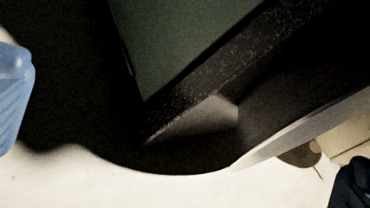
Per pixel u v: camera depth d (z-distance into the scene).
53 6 0.461
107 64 0.451
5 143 0.091
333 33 0.311
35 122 0.323
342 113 0.498
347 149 0.516
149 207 0.341
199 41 0.356
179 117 0.342
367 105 0.486
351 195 0.086
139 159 0.375
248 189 0.464
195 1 0.372
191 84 0.337
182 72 0.370
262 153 0.463
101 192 0.318
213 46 0.347
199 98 0.326
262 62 0.303
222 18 0.340
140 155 0.380
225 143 0.504
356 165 0.091
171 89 0.356
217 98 0.339
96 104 0.390
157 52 0.400
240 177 0.471
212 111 0.374
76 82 0.393
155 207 0.346
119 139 0.376
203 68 0.330
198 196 0.395
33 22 0.414
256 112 0.319
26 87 0.093
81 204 0.297
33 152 0.301
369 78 0.247
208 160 0.451
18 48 0.091
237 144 0.345
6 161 0.281
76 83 0.392
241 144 0.329
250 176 0.488
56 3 0.470
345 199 0.089
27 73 0.093
